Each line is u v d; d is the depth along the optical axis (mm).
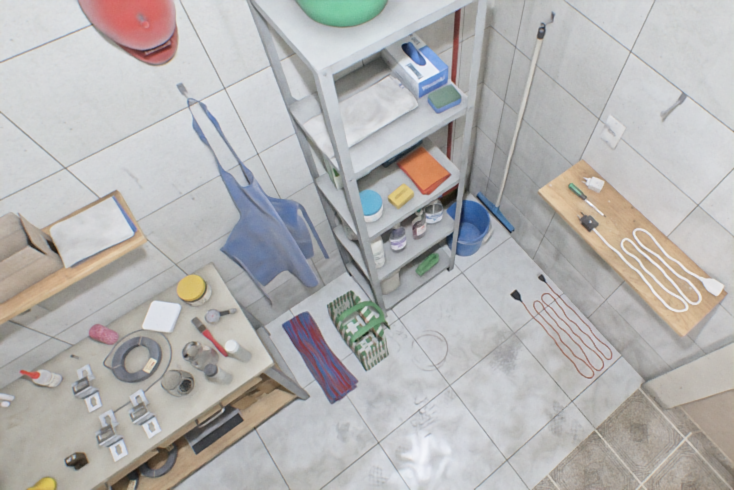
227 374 1683
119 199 1342
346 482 2255
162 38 1027
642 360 2392
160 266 1713
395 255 2215
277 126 1578
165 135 1334
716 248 1589
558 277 2640
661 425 2389
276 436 2339
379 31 1098
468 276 2730
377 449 2321
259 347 1727
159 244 1629
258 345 1730
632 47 1423
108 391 1651
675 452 2334
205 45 1216
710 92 1298
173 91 1252
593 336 2586
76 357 1678
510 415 2400
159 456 2127
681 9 1236
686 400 2190
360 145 1465
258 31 1266
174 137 1357
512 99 2067
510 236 2848
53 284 1227
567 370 2504
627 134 1634
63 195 1270
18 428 1594
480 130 2442
